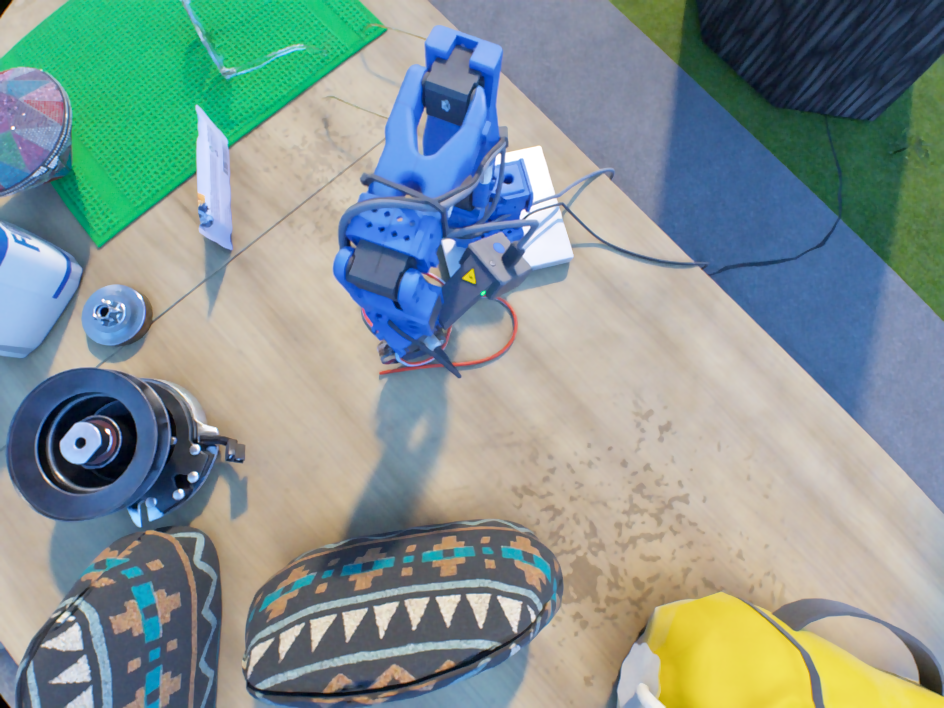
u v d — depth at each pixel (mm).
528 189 439
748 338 519
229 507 460
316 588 346
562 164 541
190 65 532
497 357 500
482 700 444
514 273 301
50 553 443
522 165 441
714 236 1540
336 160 526
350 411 481
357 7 557
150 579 361
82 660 299
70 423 413
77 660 296
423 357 495
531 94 1588
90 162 506
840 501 495
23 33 532
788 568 480
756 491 492
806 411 509
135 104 520
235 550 454
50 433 396
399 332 296
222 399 476
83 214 496
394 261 238
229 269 499
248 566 452
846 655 357
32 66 522
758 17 1465
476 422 487
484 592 325
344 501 467
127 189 503
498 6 1638
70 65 525
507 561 360
